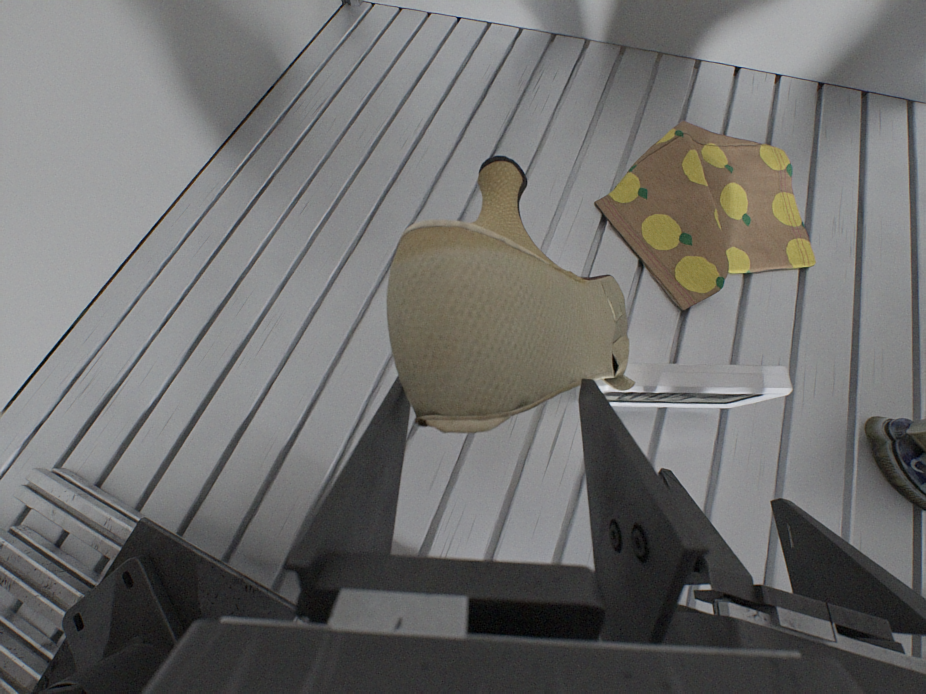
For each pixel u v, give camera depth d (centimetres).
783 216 41.4
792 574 20.7
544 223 43.7
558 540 32.6
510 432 35.1
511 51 55.8
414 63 56.3
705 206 39.7
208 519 34.0
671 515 6.7
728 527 31.0
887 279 38.3
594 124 50.7
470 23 59.1
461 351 9.5
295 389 38.1
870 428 32.7
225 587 28.6
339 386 37.9
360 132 51.5
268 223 46.5
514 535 31.9
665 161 41.6
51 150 36.2
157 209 47.4
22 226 36.1
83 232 40.9
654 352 37.0
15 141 33.7
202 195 49.1
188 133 47.7
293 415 37.1
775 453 32.9
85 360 41.1
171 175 47.6
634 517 8.1
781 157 43.1
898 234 40.1
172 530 33.8
